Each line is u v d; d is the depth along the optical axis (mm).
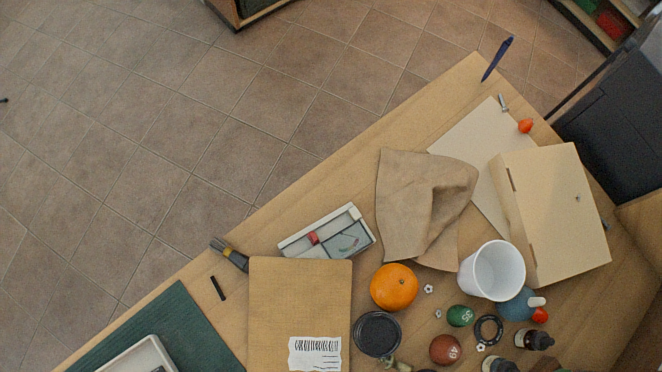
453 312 503
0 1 1817
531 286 511
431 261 529
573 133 627
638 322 521
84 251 1353
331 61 1679
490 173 595
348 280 512
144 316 499
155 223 1407
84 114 1552
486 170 597
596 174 629
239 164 1500
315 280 506
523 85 1701
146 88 1601
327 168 587
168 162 1491
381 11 1799
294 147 1535
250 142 1532
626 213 555
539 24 1858
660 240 508
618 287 541
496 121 629
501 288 498
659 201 475
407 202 536
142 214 1416
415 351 505
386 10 1804
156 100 1582
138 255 1363
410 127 617
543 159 556
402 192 559
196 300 515
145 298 511
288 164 1508
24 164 1458
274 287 507
